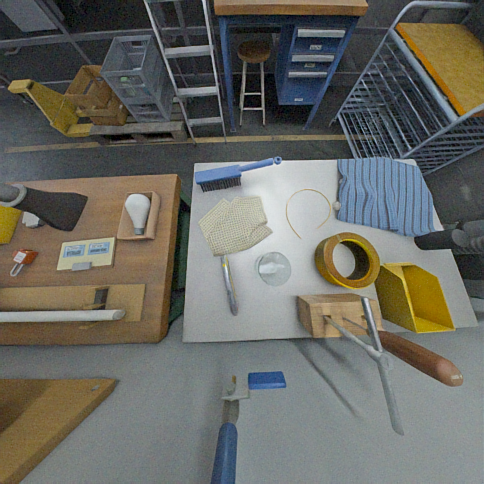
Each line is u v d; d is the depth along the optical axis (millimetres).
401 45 841
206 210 417
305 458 141
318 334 274
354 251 374
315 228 404
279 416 182
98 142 1524
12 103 1756
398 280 305
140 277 387
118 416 187
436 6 792
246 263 378
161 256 402
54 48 2065
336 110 1707
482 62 758
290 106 1720
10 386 214
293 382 233
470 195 980
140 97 1219
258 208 416
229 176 380
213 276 370
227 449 108
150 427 173
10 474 119
